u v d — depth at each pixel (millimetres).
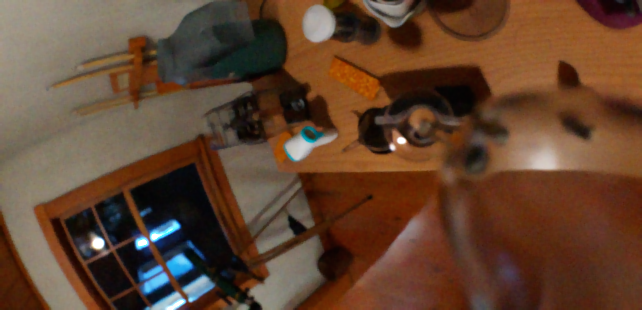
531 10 200
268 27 501
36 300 386
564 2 154
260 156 1836
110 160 1021
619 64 116
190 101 1434
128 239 1136
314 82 535
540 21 197
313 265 2160
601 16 104
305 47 514
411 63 371
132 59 594
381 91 431
